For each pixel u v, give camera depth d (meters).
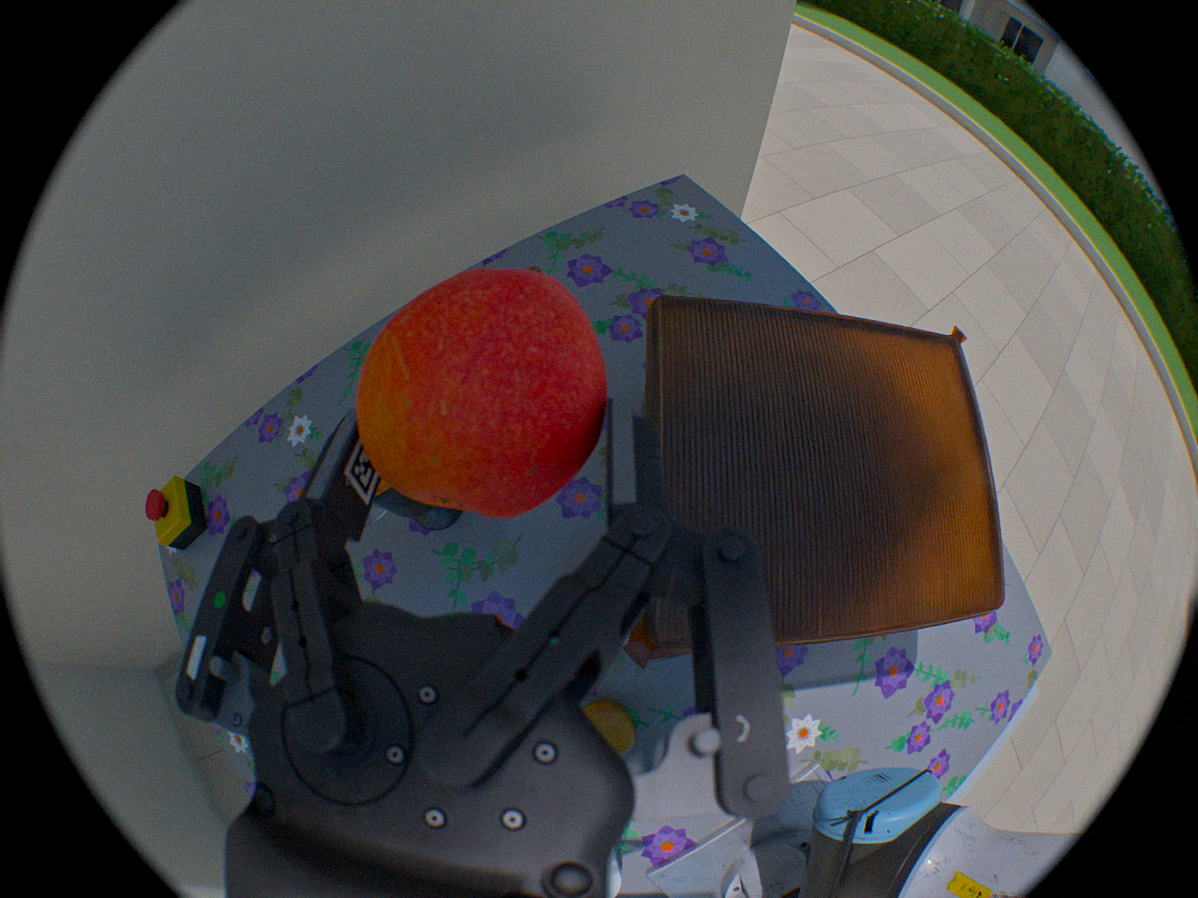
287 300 0.547
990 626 0.357
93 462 0.409
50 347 0.231
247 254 0.436
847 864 0.146
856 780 0.208
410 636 0.077
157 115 0.185
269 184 0.380
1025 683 0.322
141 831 0.397
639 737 0.347
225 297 0.458
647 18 0.442
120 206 0.225
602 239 0.538
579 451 0.118
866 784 0.197
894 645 0.363
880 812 0.155
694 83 0.601
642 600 0.101
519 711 0.063
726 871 0.279
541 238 0.541
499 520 0.419
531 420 0.102
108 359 0.344
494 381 0.098
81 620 0.546
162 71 0.145
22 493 0.259
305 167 0.398
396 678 0.071
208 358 0.508
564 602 0.077
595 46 0.462
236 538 0.089
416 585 0.397
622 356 0.476
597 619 0.074
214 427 0.615
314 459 0.443
